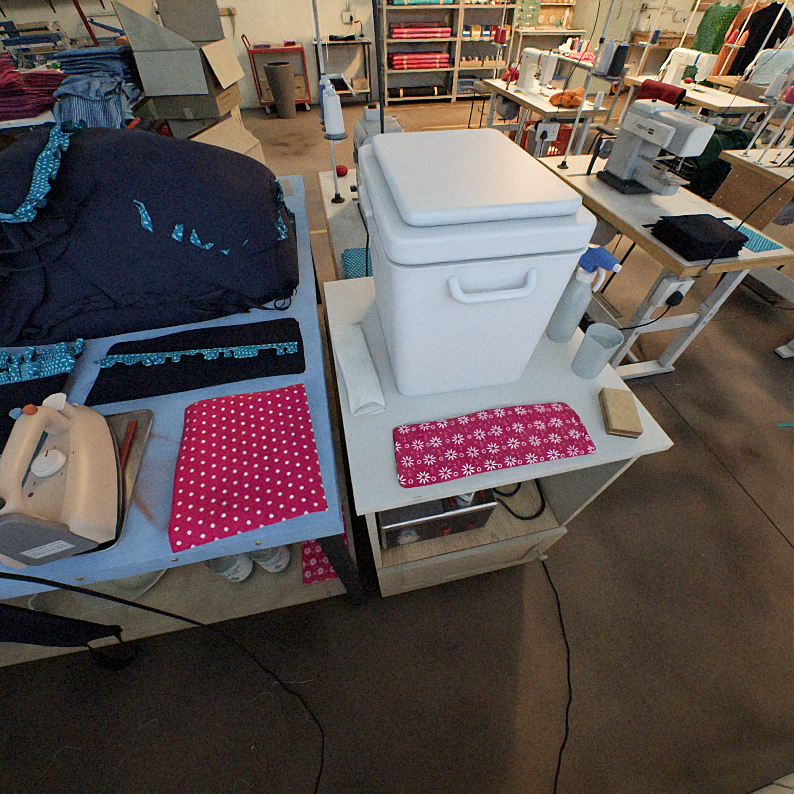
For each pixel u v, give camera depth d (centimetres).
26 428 46.7
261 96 565.1
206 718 104.4
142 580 104.1
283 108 521.1
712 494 148.8
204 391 71.0
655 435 64.3
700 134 133.6
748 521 141.2
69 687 108.6
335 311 87.8
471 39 538.9
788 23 366.4
